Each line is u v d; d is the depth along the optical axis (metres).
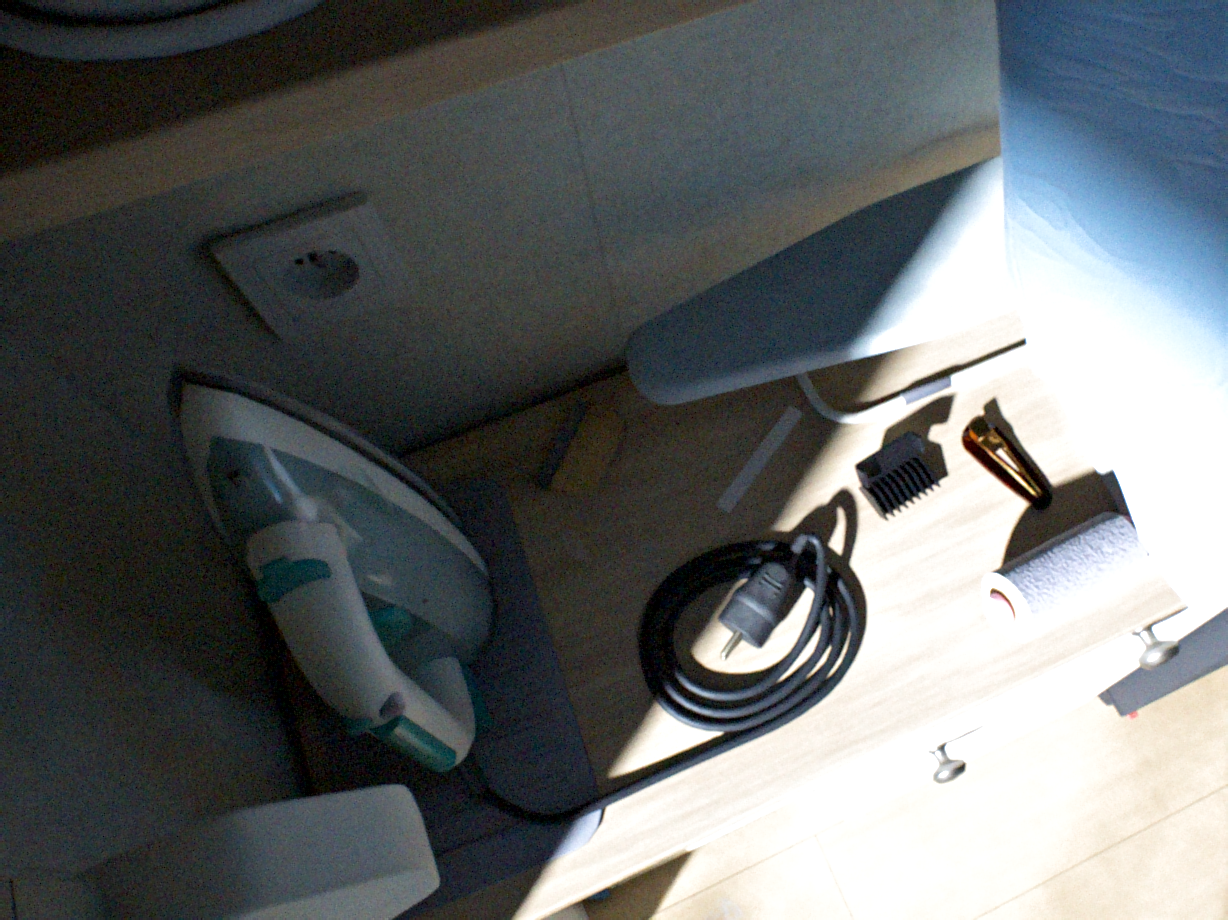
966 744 1.079
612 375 0.778
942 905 1.378
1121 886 1.390
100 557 0.499
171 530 0.597
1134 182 0.286
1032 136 0.286
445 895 0.595
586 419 0.723
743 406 0.741
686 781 0.627
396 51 0.234
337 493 0.474
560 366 0.736
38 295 0.487
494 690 0.647
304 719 0.641
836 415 0.728
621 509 0.705
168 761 0.484
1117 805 1.436
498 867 0.602
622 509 0.705
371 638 0.445
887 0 0.565
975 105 0.684
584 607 0.674
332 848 0.380
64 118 0.225
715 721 0.637
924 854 1.405
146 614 0.523
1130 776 1.453
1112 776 1.453
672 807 0.620
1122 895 1.385
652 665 0.649
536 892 0.599
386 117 0.247
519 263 0.620
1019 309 0.402
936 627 0.670
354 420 0.683
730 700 0.643
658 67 0.534
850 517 0.704
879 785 1.036
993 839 1.415
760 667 0.658
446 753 0.535
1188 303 0.323
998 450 0.727
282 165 0.484
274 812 0.370
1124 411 0.448
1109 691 1.412
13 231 0.229
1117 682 1.377
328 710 0.640
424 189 0.536
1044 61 0.258
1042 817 1.428
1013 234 0.343
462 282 0.612
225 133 0.232
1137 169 0.281
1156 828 1.423
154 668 0.508
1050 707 1.168
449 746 0.542
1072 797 1.440
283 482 0.439
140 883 0.342
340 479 0.481
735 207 0.665
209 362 0.576
